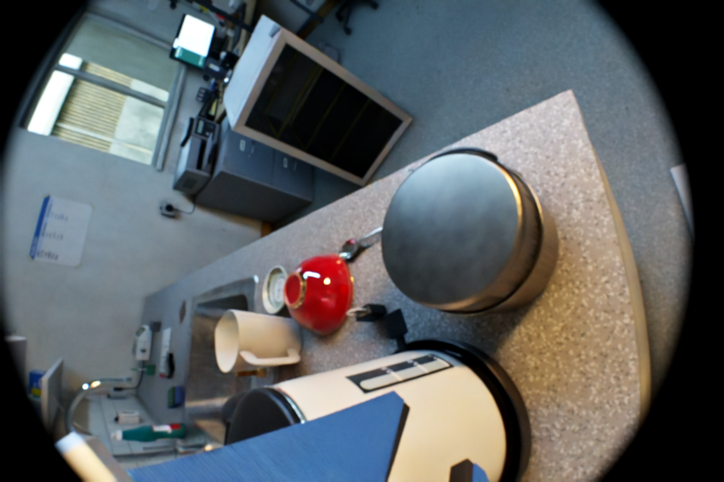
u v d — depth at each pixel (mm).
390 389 216
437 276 246
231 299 876
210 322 1090
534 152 299
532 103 1186
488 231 221
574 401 231
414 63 1768
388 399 53
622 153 910
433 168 270
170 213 2164
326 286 449
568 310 251
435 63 1640
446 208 252
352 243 481
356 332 442
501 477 234
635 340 207
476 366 290
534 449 244
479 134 353
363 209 484
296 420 166
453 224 244
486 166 232
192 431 878
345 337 458
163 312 1474
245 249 814
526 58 1232
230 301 918
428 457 186
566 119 279
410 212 281
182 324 1158
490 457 220
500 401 258
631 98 896
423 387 229
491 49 1377
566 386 238
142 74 3443
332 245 527
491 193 225
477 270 222
